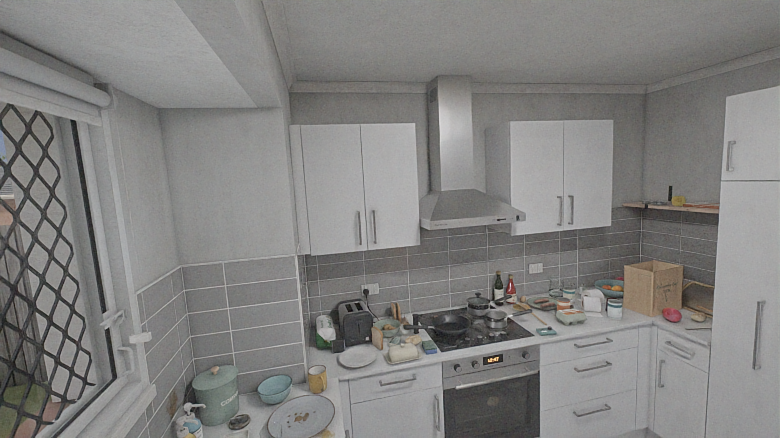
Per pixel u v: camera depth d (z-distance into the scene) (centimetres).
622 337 204.7
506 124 207.4
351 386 168.2
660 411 207.9
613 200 265.5
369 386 170.4
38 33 68.1
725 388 172.5
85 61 83.7
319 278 218.2
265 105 140.3
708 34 161.0
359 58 167.9
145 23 66.3
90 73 92.2
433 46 157.5
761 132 150.8
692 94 230.2
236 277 147.8
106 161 98.7
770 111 147.3
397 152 189.7
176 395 128.6
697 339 181.9
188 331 144.8
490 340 190.6
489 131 227.9
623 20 140.4
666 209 232.0
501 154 215.6
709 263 227.5
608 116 256.5
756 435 161.4
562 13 131.0
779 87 143.9
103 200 99.5
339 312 205.9
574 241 260.2
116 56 81.6
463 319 211.9
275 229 150.2
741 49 185.7
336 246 187.3
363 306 204.1
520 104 238.8
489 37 150.5
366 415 171.7
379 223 191.5
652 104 257.6
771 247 150.6
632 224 271.2
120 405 95.4
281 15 119.5
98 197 98.6
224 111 140.7
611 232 267.3
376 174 188.2
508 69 199.1
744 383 164.4
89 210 95.5
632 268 219.3
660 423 208.5
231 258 147.3
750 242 157.8
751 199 156.2
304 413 138.1
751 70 198.7
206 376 138.1
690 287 221.3
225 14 64.5
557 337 191.3
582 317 204.2
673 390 198.9
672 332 196.8
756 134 152.6
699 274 234.0
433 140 218.2
